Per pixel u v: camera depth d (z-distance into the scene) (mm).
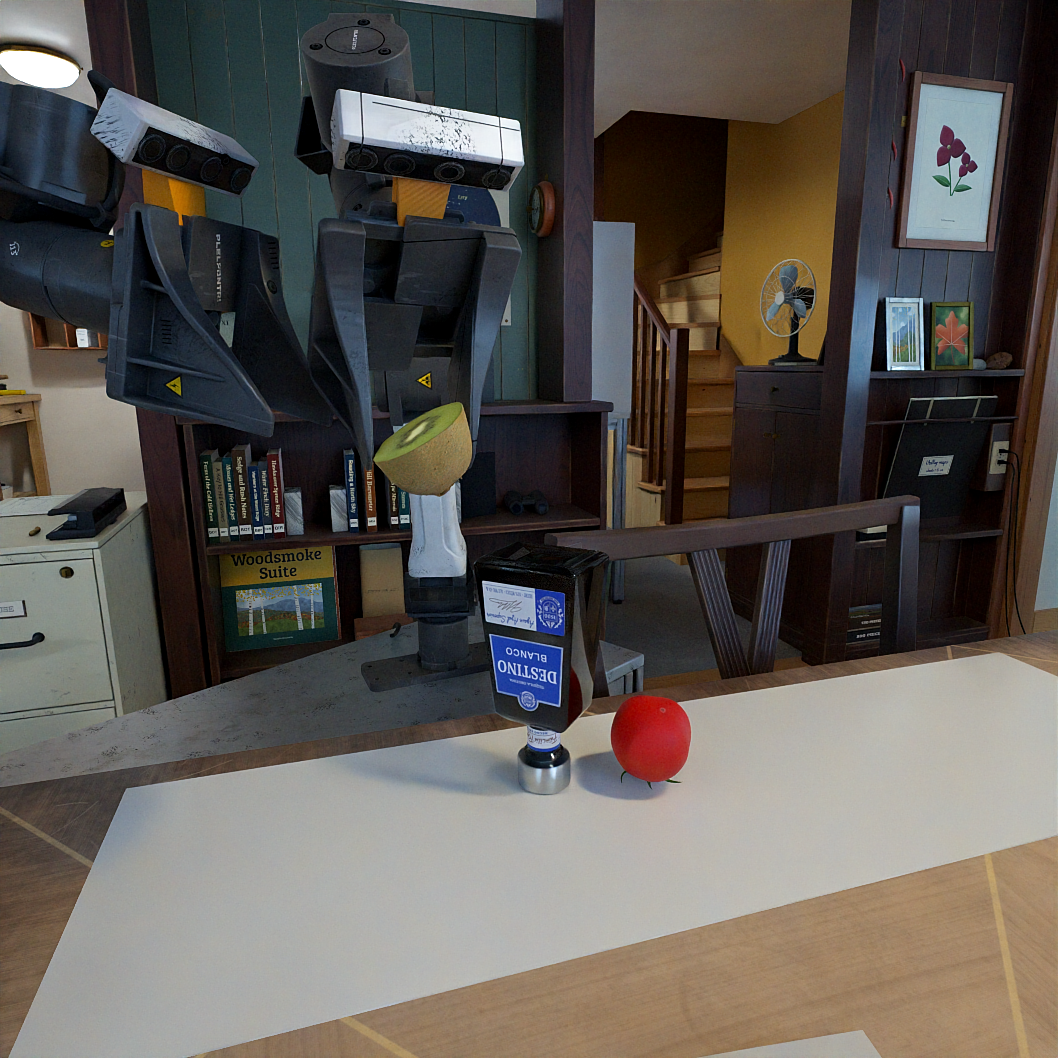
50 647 1465
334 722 771
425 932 402
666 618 3041
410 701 817
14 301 423
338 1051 334
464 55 2069
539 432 2319
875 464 2514
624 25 3001
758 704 664
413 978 372
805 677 722
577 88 1912
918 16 2215
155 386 387
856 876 442
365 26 390
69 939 399
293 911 418
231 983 370
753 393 2846
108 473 4973
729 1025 345
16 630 1441
